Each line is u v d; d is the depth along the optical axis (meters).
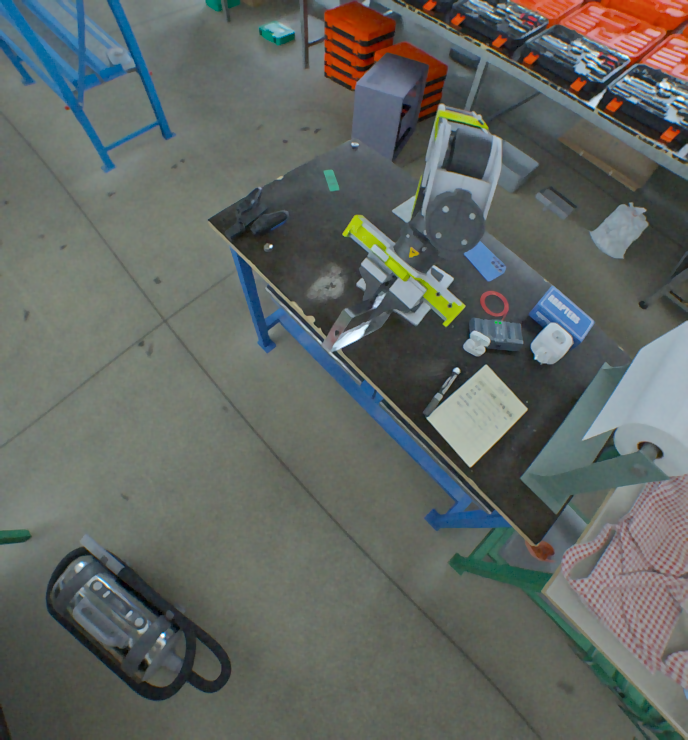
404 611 1.369
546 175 2.406
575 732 1.225
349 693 1.243
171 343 1.768
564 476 0.701
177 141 2.359
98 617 1.084
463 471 0.810
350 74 2.555
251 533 1.463
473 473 0.809
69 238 2.001
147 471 1.531
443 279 0.988
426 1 1.813
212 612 1.333
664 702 0.646
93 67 1.904
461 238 0.381
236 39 2.956
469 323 0.951
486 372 0.904
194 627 1.192
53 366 1.690
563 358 0.931
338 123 2.487
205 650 1.276
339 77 2.647
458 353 0.921
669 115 1.466
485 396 0.880
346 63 2.506
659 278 2.105
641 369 0.661
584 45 1.660
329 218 1.069
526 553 1.316
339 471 1.579
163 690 1.071
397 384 0.882
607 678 1.149
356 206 1.093
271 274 0.984
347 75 2.581
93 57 1.908
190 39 2.931
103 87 2.605
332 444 1.622
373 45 2.345
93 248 1.977
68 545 1.387
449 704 1.239
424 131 2.503
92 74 1.849
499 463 0.819
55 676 1.218
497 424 0.854
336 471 1.579
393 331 0.935
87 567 1.174
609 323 1.944
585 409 0.873
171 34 2.953
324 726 1.198
